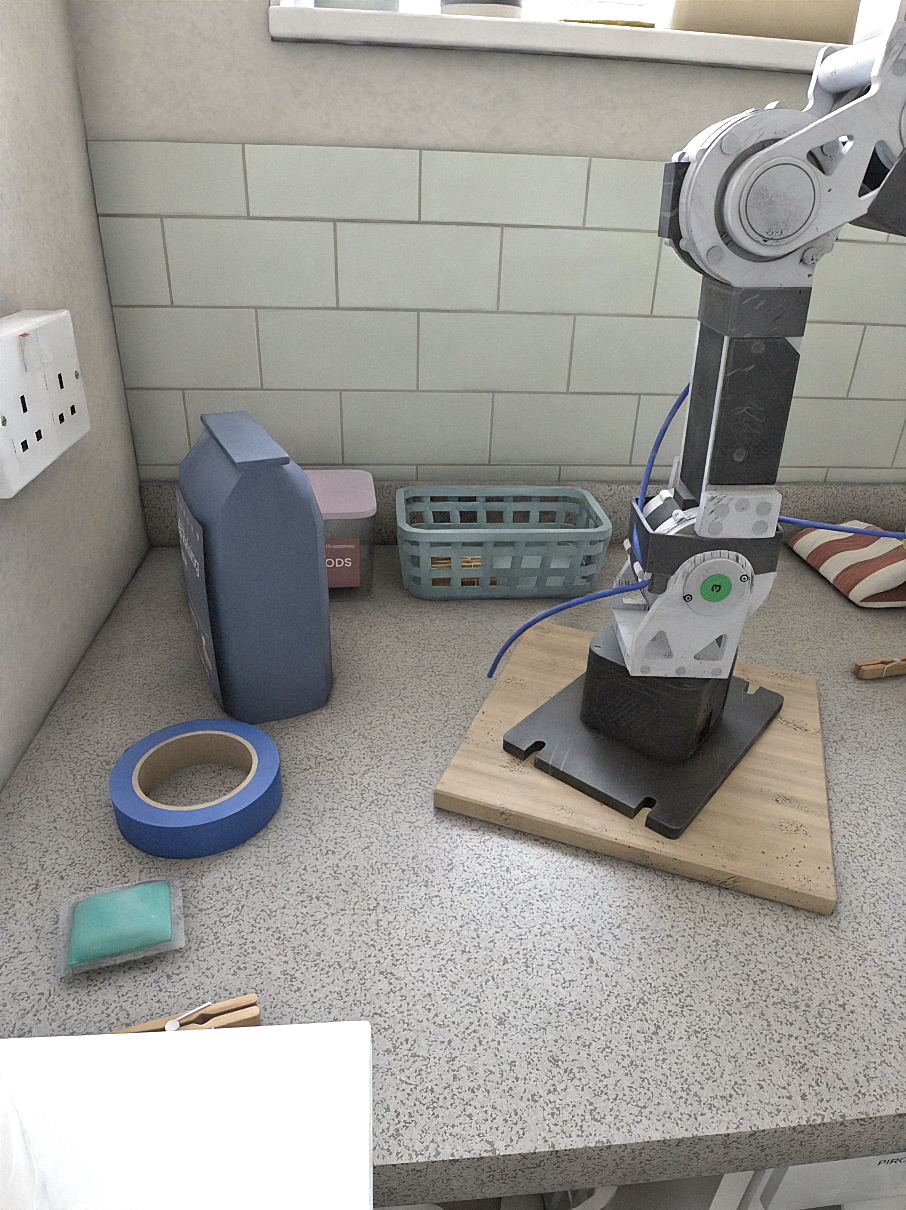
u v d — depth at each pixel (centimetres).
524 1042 34.7
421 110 65.2
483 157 66.7
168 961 37.7
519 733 51.0
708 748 50.2
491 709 54.8
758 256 37.1
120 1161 15.7
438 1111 31.9
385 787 49.4
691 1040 35.0
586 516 77.4
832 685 61.6
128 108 63.0
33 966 37.1
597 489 81.9
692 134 67.9
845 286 74.9
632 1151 31.3
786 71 65.8
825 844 44.1
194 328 71.3
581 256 71.4
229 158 64.9
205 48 61.5
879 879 43.8
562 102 65.8
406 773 50.7
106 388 68.5
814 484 84.3
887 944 39.8
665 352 76.5
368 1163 15.9
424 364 74.9
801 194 34.2
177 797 47.9
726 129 34.5
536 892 42.3
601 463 81.5
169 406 74.4
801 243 35.3
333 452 78.2
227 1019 34.0
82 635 62.3
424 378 75.5
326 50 62.4
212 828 43.0
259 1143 16.1
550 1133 31.2
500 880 43.0
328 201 67.3
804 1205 41.5
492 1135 31.1
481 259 70.7
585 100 65.9
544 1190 32.2
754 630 69.2
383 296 71.5
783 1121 31.8
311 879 42.6
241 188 66.1
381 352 73.9
